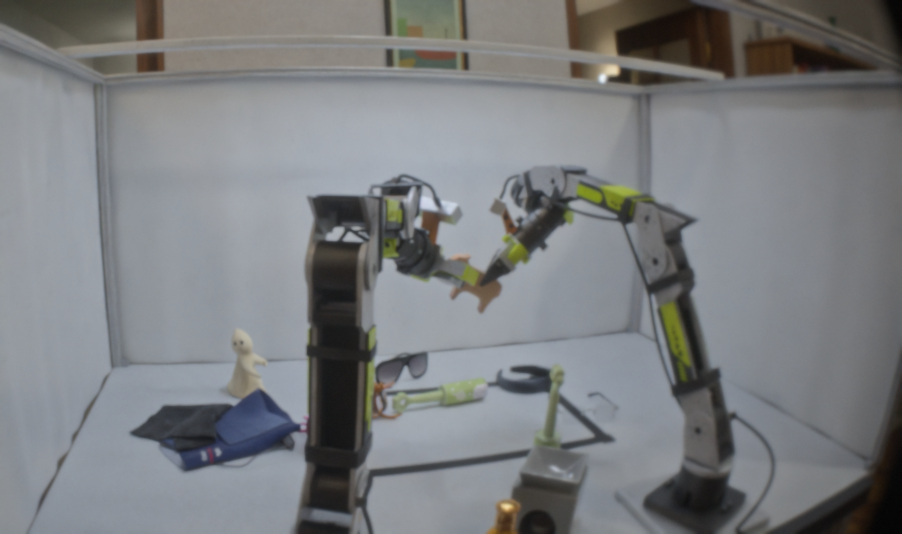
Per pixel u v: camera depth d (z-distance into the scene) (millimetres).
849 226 727
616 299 1559
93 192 1406
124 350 1547
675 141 1336
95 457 1046
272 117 1457
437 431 1103
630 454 902
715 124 1160
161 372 1484
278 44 1077
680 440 908
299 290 1525
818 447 724
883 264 628
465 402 1223
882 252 631
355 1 1949
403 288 1528
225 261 1506
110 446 1092
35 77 965
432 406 1219
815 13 1870
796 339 885
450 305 1545
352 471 629
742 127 1053
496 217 1507
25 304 915
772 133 948
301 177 1480
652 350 1391
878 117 614
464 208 1504
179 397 1328
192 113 1451
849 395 699
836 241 765
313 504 656
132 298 1522
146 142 1457
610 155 1486
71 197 1218
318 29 1967
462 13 1925
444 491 889
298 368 1489
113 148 1461
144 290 1518
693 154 1261
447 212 913
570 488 686
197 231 1498
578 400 1162
